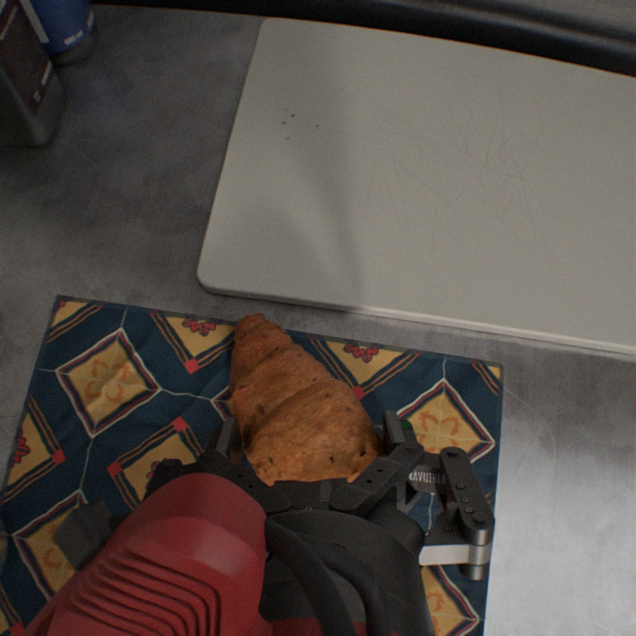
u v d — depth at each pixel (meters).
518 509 0.305
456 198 0.354
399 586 0.141
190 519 0.093
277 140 0.365
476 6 0.400
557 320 0.329
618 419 0.322
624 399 0.327
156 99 0.390
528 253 0.343
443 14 0.414
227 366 0.326
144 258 0.348
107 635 0.098
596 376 0.331
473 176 0.360
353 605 0.126
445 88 0.385
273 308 0.339
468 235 0.346
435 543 0.189
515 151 0.369
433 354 0.332
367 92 0.381
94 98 0.390
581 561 0.296
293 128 0.369
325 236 0.342
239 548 0.095
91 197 0.362
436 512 0.303
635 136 0.379
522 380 0.329
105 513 0.116
